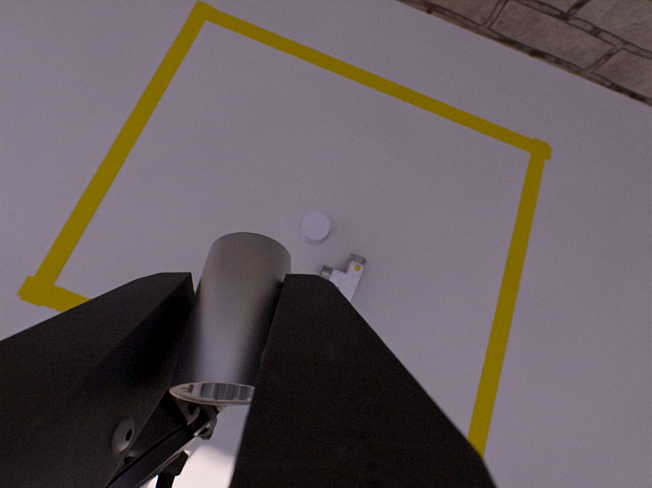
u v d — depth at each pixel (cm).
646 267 47.6
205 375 6.8
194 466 36.1
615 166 50.8
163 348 7.7
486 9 71.2
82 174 41.7
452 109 49.8
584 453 40.9
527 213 47.3
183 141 44.1
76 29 45.9
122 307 7.3
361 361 5.6
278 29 49.6
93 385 5.3
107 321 6.7
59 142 42.2
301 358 5.7
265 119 46.1
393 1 53.1
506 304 44.0
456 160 48.0
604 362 43.8
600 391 42.9
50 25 45.6
